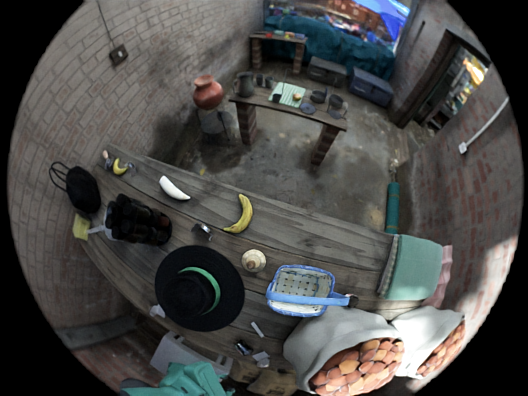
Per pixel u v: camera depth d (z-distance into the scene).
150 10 0.458
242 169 1.786
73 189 0.401
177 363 0.380
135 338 0.762
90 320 0.432
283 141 1.930
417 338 0.182
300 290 0.494
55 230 0.360
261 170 1.783
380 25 4.020
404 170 1.628
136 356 0.507
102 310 0.656
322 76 2.269
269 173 1.771
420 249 0.434
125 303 1.040
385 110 2.290
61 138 0.365
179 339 0.747
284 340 0.415
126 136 0.940
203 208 0.608
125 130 0.910
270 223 0.591
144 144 1.170
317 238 0.569
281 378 0.653
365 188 1.714
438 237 0.803
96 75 0.444
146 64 0.800
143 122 1.069
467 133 0.555
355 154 1.886
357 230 0.577
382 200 1.658
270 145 1.906
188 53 1.156
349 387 0.102
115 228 0.326
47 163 0.287
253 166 1.801
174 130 1.512
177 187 0.639
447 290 0.447
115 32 0.360
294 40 1.827
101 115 0.637
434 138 1.067
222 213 0.603
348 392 0.093
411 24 0.908
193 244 0.555
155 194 0.625
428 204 1.064
